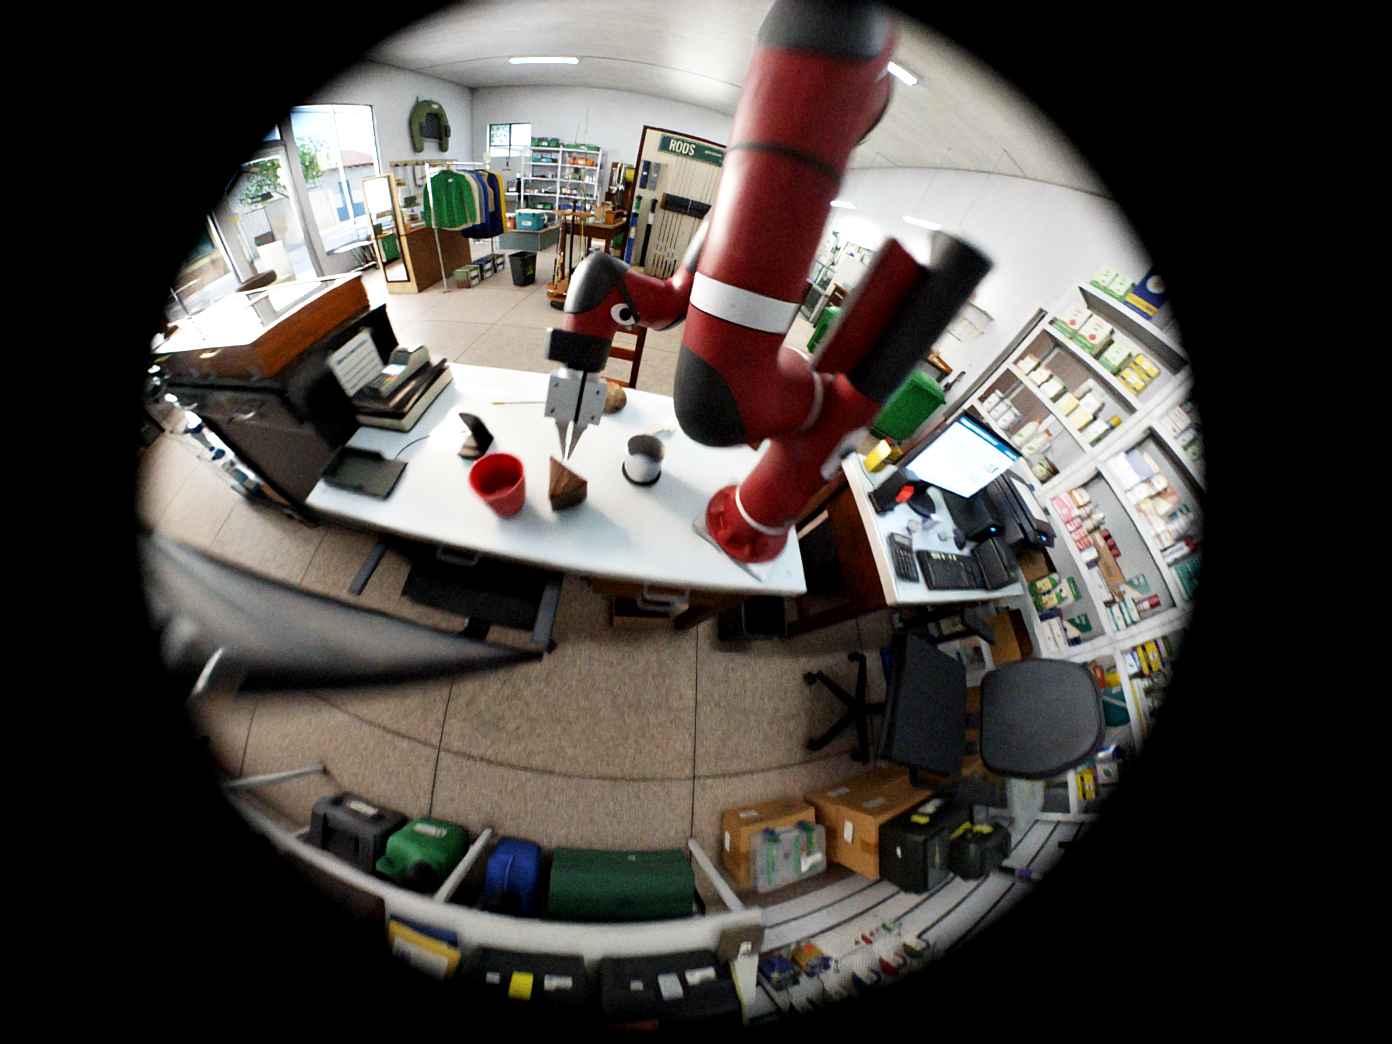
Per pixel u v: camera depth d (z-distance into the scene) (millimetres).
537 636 537
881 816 541
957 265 167
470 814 589
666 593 706
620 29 1139
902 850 399
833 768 933
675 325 449
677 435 782
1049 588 737
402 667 141
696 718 998
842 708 1111
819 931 328
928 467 772
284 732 443
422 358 592
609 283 344
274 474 616
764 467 493
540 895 471
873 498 817
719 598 731
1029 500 774
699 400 296
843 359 281
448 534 481
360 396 497
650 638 1153
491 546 494
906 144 1856
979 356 2052
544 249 4102
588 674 1012
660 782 826
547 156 3937
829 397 357
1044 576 816
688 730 964
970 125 874
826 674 1203
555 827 647
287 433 428
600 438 711
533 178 4100
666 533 604
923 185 2271
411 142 2185
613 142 3866
